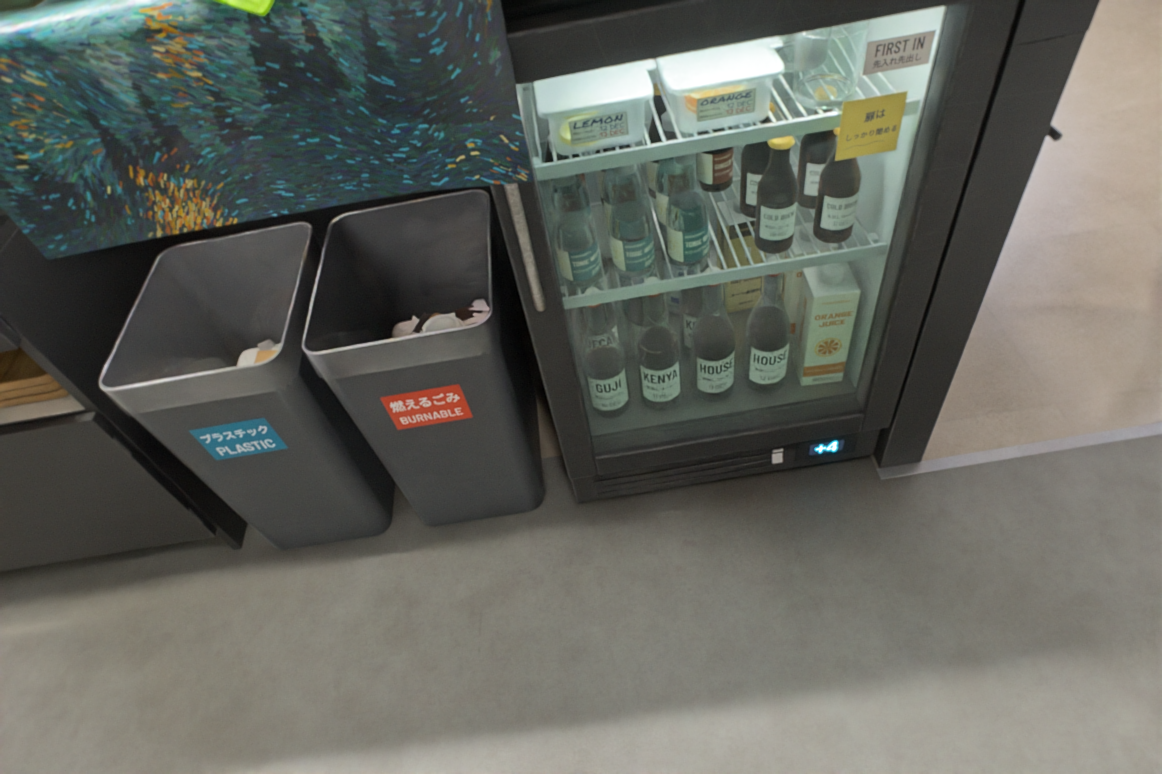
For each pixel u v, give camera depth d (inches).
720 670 43.49
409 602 49.61
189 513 49.15
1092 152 70.49
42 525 48.63
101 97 25.96
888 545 47.04
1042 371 54.23
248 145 27.67
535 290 32.96
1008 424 51.65
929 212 33.76
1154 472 47.51
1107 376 53.05
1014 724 39.15
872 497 49.50
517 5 27.25
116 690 48.53
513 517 52.86
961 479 49.35
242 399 40.33
